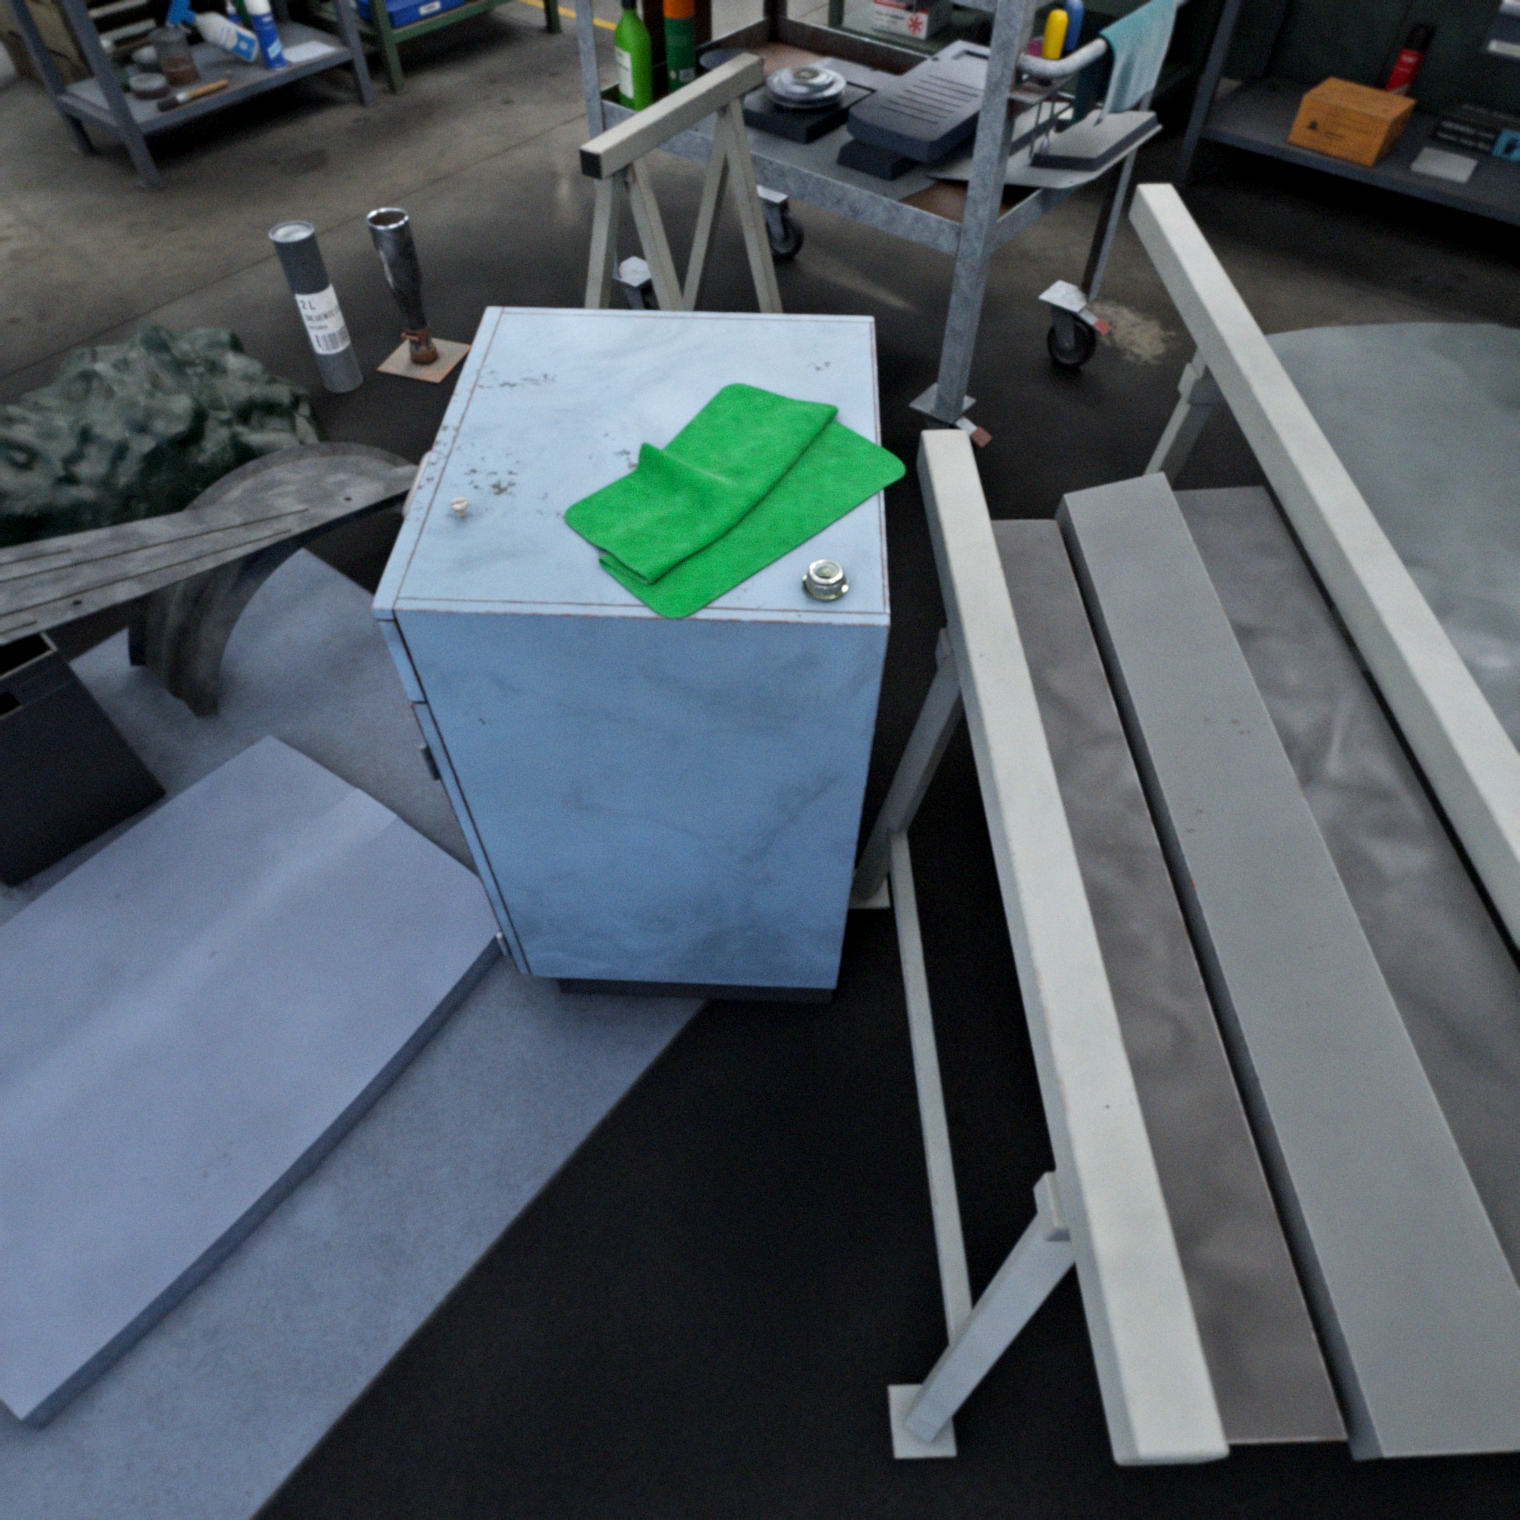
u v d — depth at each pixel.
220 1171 1.315
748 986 1.463
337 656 1.920
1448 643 0.981
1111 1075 0.722
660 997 1.504
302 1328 1.241
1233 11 2.771
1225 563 1.117
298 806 1.644
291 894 1.532
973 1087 1.424
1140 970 0.838
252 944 1.481
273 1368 1.215
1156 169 3.199
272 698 1.856
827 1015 1.488
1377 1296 0.674
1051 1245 0.787
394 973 1.481
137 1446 1.168
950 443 1.173
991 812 0.895
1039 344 2.583
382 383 2.469
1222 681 0.986
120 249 2.868
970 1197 1.335
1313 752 0.957
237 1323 1.244
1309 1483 1.150
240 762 1.728
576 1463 1.159
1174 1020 0.811
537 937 1.364
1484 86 2.957
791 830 1.137
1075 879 0.820
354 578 2.050
